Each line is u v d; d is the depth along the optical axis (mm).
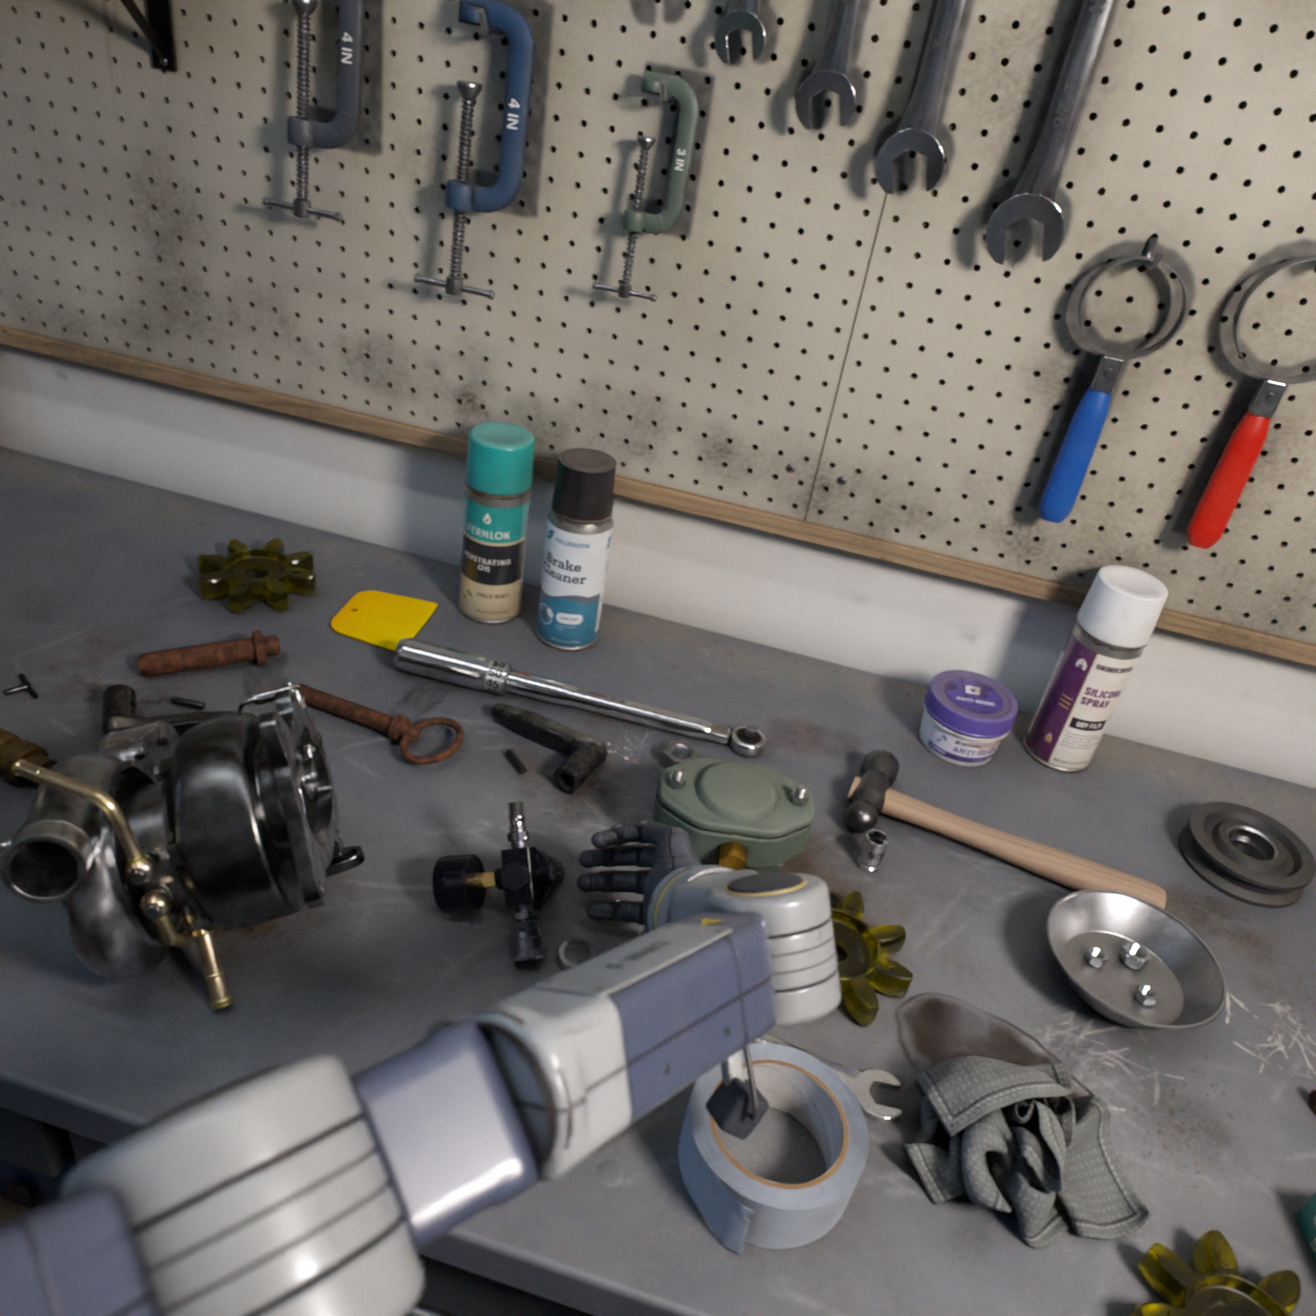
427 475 1206
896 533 1076
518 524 1095
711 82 909
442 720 986
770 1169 691
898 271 949
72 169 1096
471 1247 634
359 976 767
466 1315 744
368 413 1155
